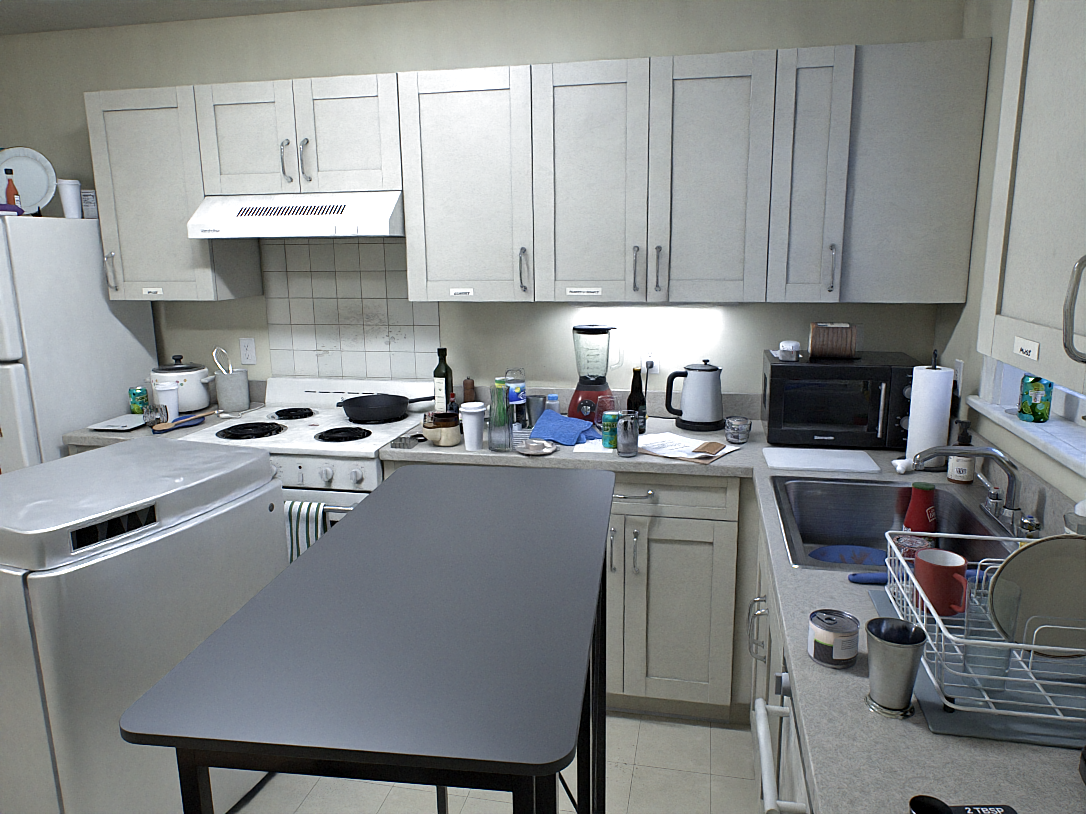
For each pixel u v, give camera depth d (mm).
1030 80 1124
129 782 1810
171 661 1882
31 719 1717
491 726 800
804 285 2394
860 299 2389
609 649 2471
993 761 956
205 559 1955
